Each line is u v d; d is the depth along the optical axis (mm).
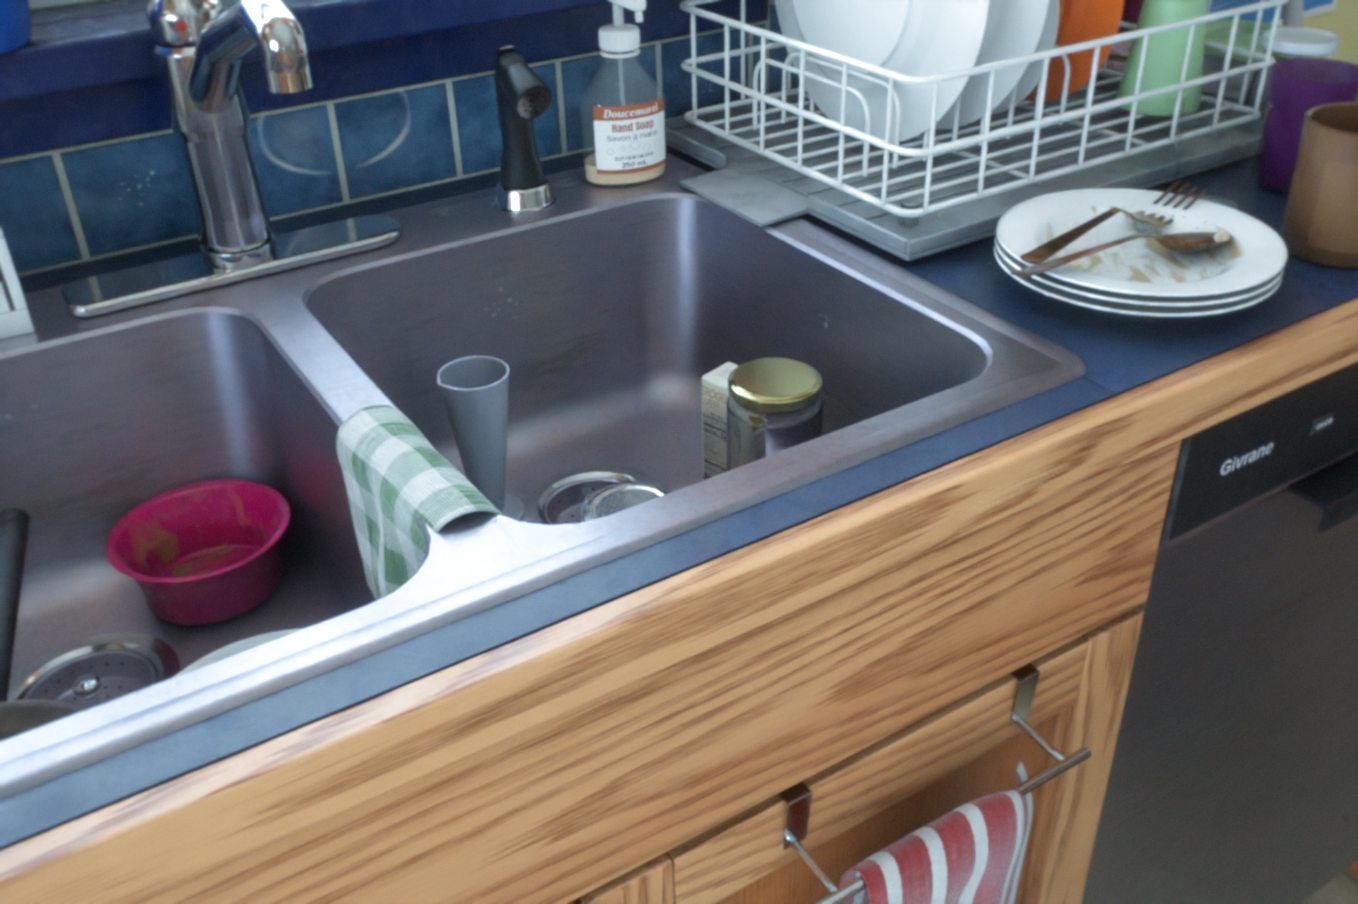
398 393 1001
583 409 1096
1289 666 1077
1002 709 831
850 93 1046
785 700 697
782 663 681
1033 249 838
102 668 864
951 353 843
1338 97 959
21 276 944
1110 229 912
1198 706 1013
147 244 984
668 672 633
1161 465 804
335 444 778
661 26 1137
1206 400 770
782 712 700
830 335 953
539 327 1047
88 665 860
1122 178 1000
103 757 514
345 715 532
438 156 1082
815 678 703
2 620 749
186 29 825
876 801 796
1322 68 1010
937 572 722
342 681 550
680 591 598
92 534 912
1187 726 1018
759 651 666
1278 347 793
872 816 810
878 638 719
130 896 495
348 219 991
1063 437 708
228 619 884
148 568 906
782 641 672
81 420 877
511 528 642
